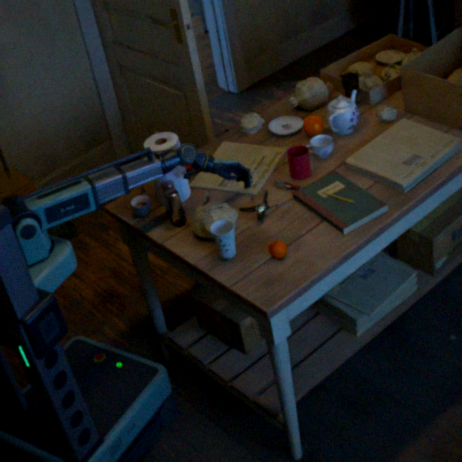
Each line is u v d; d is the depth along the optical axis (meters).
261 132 3.373
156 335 3.732
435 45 3.312
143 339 3.726
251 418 3.270
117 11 4.301
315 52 5.647
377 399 3.234
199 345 3.365
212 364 3.271
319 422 3.196
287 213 2.921
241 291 2.643
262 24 5.305
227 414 3.307
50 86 4.474
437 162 2.986
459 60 3.479
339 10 5.718
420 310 3.574
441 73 3.413
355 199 2.881
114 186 2.779
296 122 3.365
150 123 4.639
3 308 2.505
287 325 2.678
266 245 2.802
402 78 3.227
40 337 2.546
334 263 2.679
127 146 4.949
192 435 3.251
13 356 3.775
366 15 5.470
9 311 2.495
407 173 2.929
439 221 3.401
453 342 3.395
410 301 3.356
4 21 4.145
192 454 3.177
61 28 4.379
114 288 4.038
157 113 4.517
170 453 3.198
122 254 4.237
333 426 3.169
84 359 3.303
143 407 3.095
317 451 3.089
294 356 3.231
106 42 4.540
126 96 4.689
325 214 2.843
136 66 4.418
